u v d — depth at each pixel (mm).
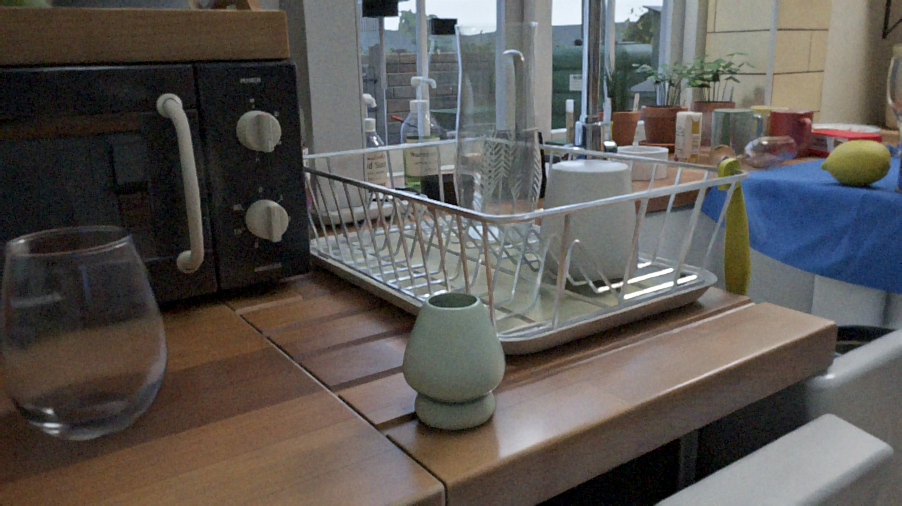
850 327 1083
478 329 437
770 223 1226
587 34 1151
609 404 476
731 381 532
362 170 1010
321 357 562
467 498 403
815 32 1769
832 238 1156
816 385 601
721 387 526
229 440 443
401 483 394
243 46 671
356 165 1003
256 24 674
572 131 1169
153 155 624
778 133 1513
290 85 680
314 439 441
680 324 617
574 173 666
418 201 558
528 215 493
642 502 741
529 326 564
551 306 651
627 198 546
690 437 690
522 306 653
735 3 1742
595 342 579
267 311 668
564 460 443
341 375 530
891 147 1516
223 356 569
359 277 693
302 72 954
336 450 428
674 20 1808
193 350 582
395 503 377
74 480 404
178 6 727
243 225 682
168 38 634
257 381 523
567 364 546
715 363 535
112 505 380
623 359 545
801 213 1199
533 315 630
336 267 737
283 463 416
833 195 1163
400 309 665
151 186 628
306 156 823
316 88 947
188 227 653
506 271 720
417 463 415
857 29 1886
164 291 653
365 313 657
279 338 603
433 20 1054
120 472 411
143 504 381
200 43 650
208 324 639
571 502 837
